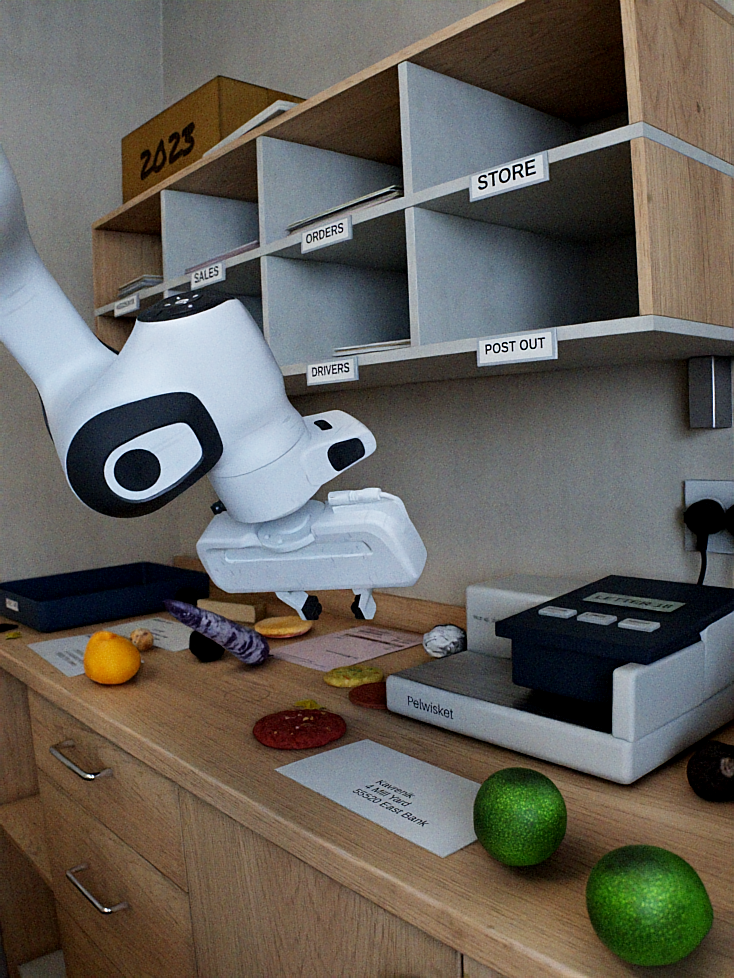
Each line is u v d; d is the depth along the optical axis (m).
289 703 0.934
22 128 1.546
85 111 1.629
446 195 0.740
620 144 0.602
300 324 1.001
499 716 0.756
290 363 0.995
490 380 1.123
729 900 0.489
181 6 1.655
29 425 1.599
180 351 0.557
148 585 1.437
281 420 0.614
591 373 0.999
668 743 0.695
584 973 0.431
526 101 0.870
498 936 0.474
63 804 1.128
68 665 1.113
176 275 1.161
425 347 0.777
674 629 0.706
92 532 1.698
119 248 1.360
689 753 0.727
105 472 0.553
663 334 0.626
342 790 0.690
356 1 1.244
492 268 0.852
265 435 0.606
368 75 0.798
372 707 0.903
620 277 0.930
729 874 0.519
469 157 0.823
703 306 0.648
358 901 0.613
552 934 0.470
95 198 1.659
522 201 0.765
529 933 0.473
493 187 0.691
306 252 0.896
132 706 0.938
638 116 0.583
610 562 1.004
